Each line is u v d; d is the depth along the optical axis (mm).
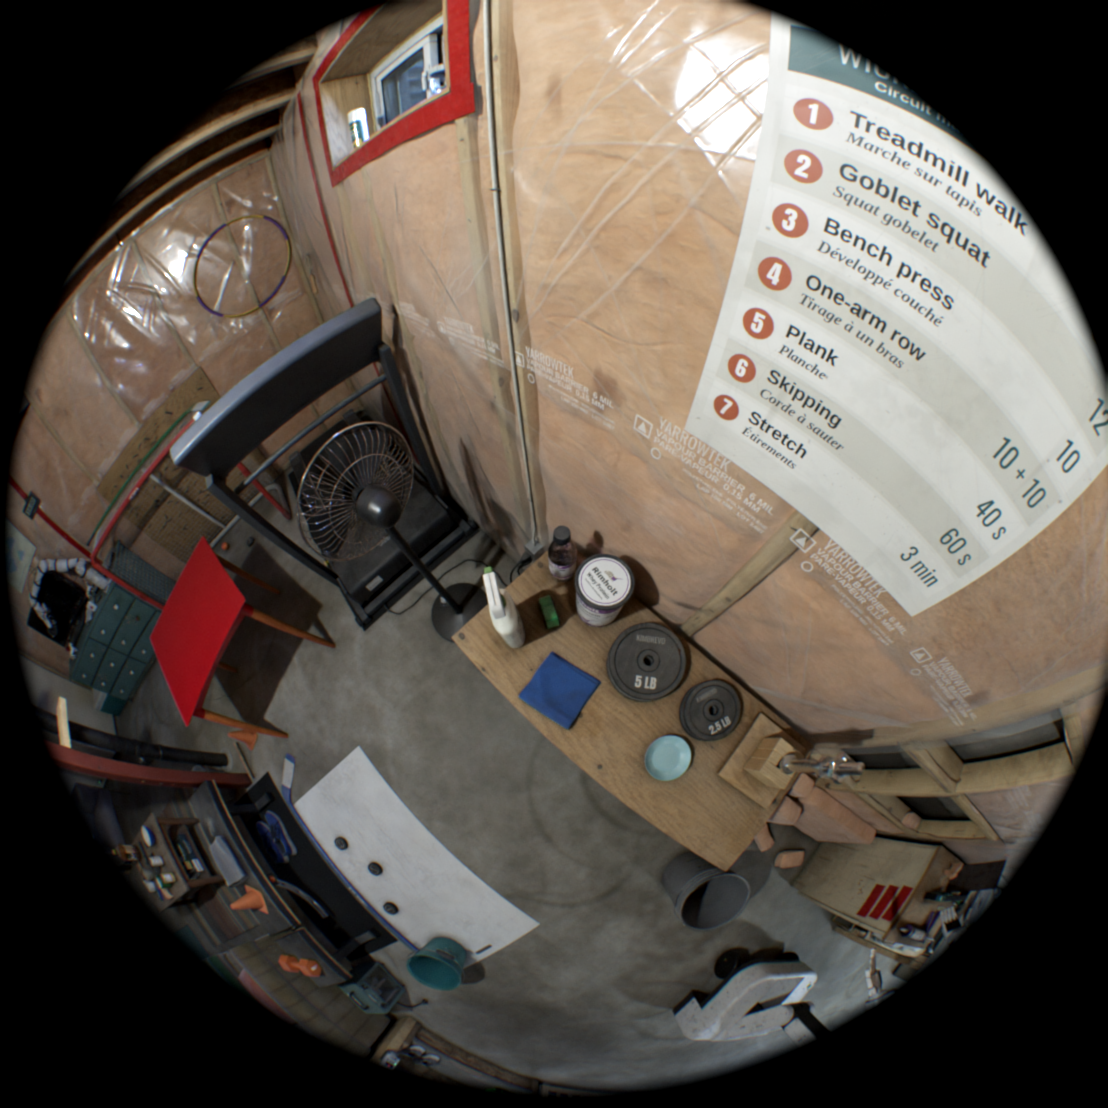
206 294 881
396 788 1199
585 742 723
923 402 172
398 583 1693
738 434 375
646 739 723
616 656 805
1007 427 102
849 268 154
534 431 824
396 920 771
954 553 205
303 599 1678
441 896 903
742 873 941
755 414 338
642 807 632
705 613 754
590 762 697
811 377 257
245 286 1095
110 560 827
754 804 605
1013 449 103
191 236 509
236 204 611
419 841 1062
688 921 666
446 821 1138
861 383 217
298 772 1151
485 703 1453
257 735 1207
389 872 939
